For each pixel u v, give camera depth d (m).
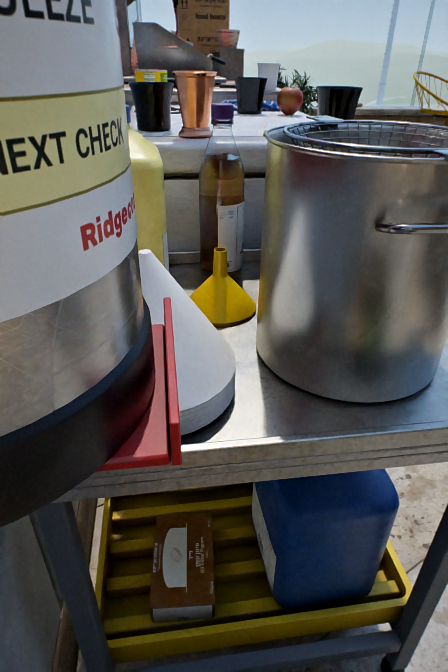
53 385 0.136
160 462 0.169
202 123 0.852
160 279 0.473
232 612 0.771
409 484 1.217
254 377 0.585
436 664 0.856
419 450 0.488
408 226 0.383
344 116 0.869
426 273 0.455
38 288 0.120
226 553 0.892
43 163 0.110
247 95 1.186
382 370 0.513
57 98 0.109
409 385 0.538
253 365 0.607
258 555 0.890
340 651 0.755
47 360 0.131
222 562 0.876
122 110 0.144
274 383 0.575
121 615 0.791
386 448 0.479
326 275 0.471
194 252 0.891
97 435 0.155
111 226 0.141
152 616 0.744
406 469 1.262
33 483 0.141
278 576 0.743
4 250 0.109
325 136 0.607
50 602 0.708
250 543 0.908
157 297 0.469
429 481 1.227
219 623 0.773
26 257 0.115
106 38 0.125
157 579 0.773
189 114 0.839
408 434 0.472
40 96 0.105
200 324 0.504
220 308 0.694
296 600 0.752
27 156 0.106
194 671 0.727
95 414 0.151
